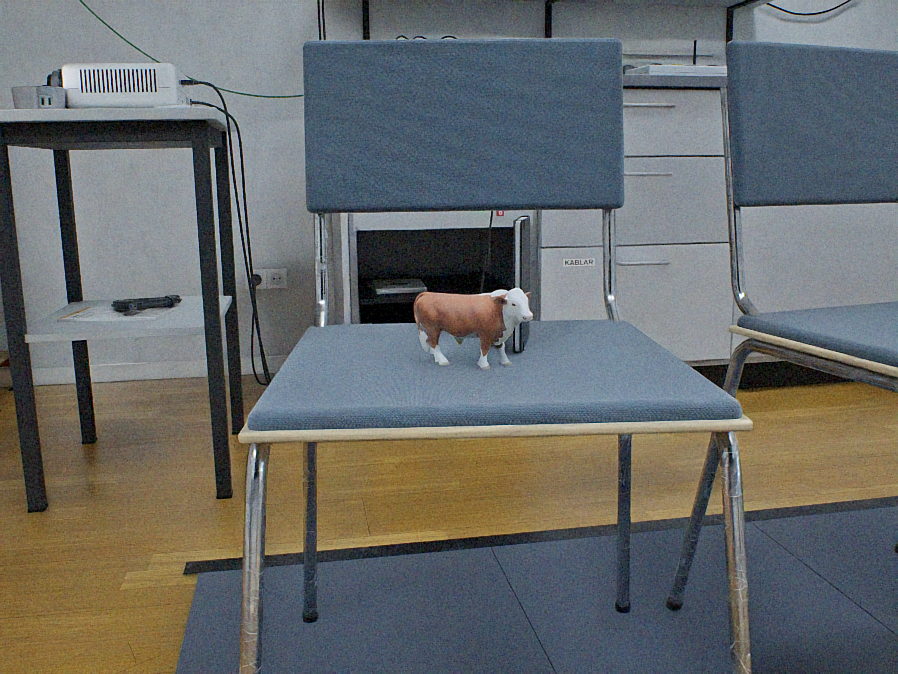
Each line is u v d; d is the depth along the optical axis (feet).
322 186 3.388
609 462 6.097
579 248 7.288
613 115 3.415
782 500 5.339
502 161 3.407
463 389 2.400
